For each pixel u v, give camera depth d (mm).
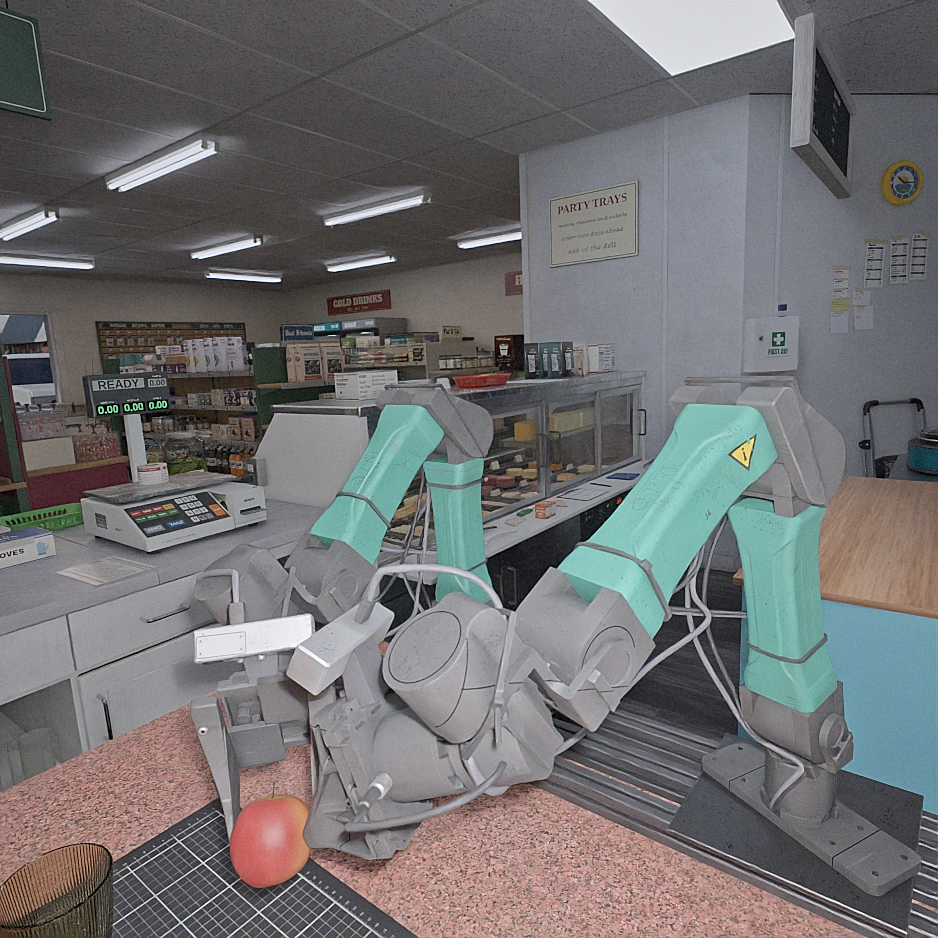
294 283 10661
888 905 530
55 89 2970
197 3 2324
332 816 440
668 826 629
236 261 8135
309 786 769
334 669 399
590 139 3983
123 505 1792
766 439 468
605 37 2728
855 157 3546
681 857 636
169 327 9913
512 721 359
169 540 1740
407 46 2722
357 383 2280
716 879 608
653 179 3790
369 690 417
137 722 1582
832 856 571
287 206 5404
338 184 4805
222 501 1982
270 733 541
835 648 1236
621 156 3883
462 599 372
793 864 576
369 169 4453
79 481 3539
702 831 620
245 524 1928
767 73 3177
